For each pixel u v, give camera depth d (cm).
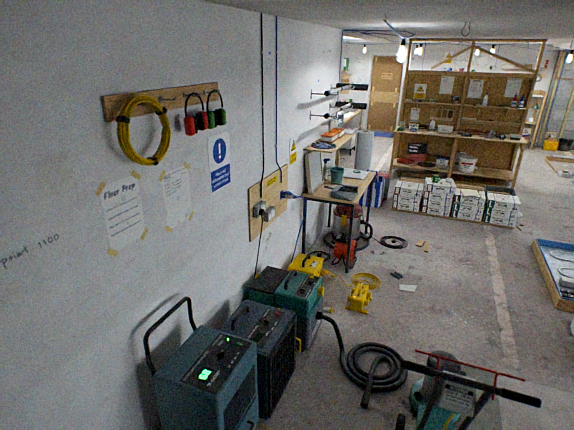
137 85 158.2
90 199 145.8
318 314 287.2
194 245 217.7
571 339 308.9
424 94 684.5
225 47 213.8
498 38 604.7
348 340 303.8
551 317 334.3
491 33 453.7
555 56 883.5
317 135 399.9
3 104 111.6
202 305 237.2
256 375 209.3
